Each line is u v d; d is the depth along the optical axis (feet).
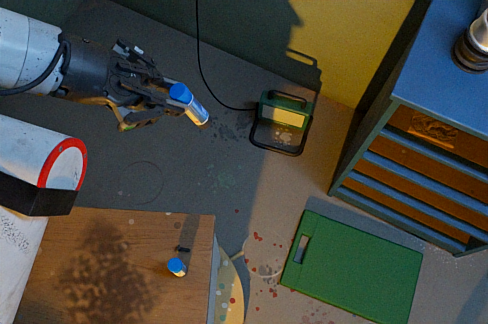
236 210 5.094
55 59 1.414
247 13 4.937
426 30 3.010
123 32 5.983
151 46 5.904
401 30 4.055
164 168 5.277
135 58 1.845
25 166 1.234
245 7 4.861
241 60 5.834
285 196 5.161
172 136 5.429
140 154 5.340
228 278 4.678
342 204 5.131
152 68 1.875
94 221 2.895
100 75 1.568
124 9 6.122
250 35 5.277
